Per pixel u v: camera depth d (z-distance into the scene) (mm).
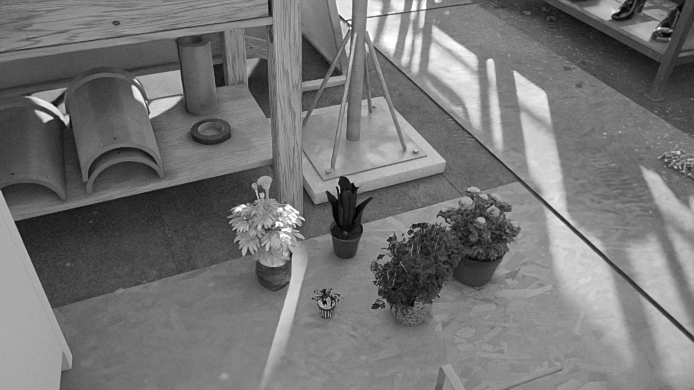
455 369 1409
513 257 1724
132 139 1528
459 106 2422
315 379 1374
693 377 1413
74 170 1636
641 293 1640
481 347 1463
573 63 2814
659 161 2154
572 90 2573
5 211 1083
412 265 1305
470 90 2537
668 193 2000
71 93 1742
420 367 1411
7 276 1037
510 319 1538
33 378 1086
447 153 2161
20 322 1066
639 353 1465
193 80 1812
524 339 1488
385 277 1422
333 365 1406
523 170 2076
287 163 1661
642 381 1400
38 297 1202
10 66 1989
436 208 1891
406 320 1493
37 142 1590
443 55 2808
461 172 2070
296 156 1659
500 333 1500
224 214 1844
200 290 1579
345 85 1887
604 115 2408
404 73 2647
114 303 1532
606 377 1405
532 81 2627
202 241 1744
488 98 2486
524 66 2746
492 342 1477
